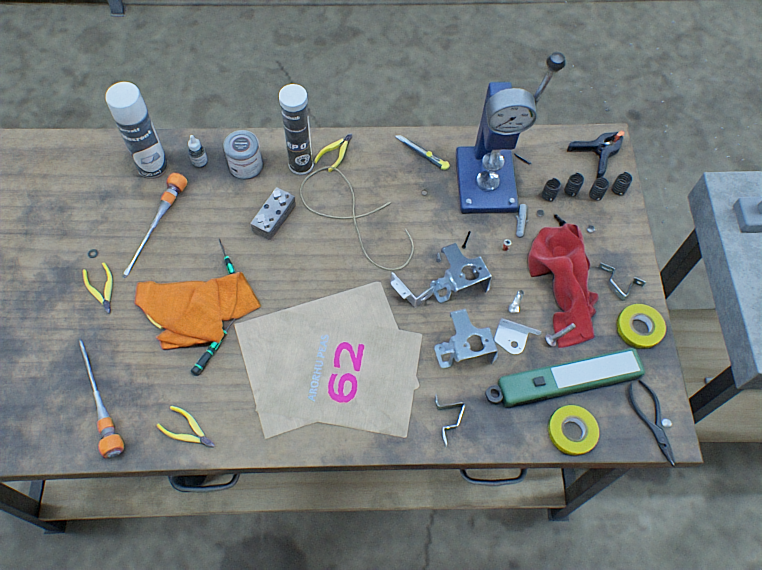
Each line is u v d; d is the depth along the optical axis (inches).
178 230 63.71
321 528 86.65
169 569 84.67
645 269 62.41
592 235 63.83
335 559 85.19
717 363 87.24
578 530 86.86
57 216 64.22
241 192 65.50
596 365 57.18
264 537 86.19
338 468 55.46
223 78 116.61
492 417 56.61
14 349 58.80
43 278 61.57
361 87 116.09
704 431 83.65
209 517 87.13
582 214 64.77
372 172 66.57
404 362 58.39
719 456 90.89
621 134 67.38
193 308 58.40
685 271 77.90
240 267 62.16
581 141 67.13
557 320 59.74
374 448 55.47
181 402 56.95
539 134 68.60
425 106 114.52
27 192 65.28
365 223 64.18
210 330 58.08
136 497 80.87
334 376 57.85
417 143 68.05
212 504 80.57
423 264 62.43
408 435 55.93
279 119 113.16
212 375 57.92
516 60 118.77
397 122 113.11
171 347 58.68
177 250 62.84
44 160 66.79
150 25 121.31
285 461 55.00
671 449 55.70
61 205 64.72
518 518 87.35
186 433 55.89
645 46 120.17
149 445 55.48
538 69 117.96
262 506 80.50
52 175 66.09
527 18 122.79
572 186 64.22
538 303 60.91
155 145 63.22
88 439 55.67
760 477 89.86
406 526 86.82
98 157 67.00
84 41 119.60
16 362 58.33
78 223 63.93
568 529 86.89
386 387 57.48
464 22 122.32
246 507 80.44
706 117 113.86
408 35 120.98
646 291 61.49
